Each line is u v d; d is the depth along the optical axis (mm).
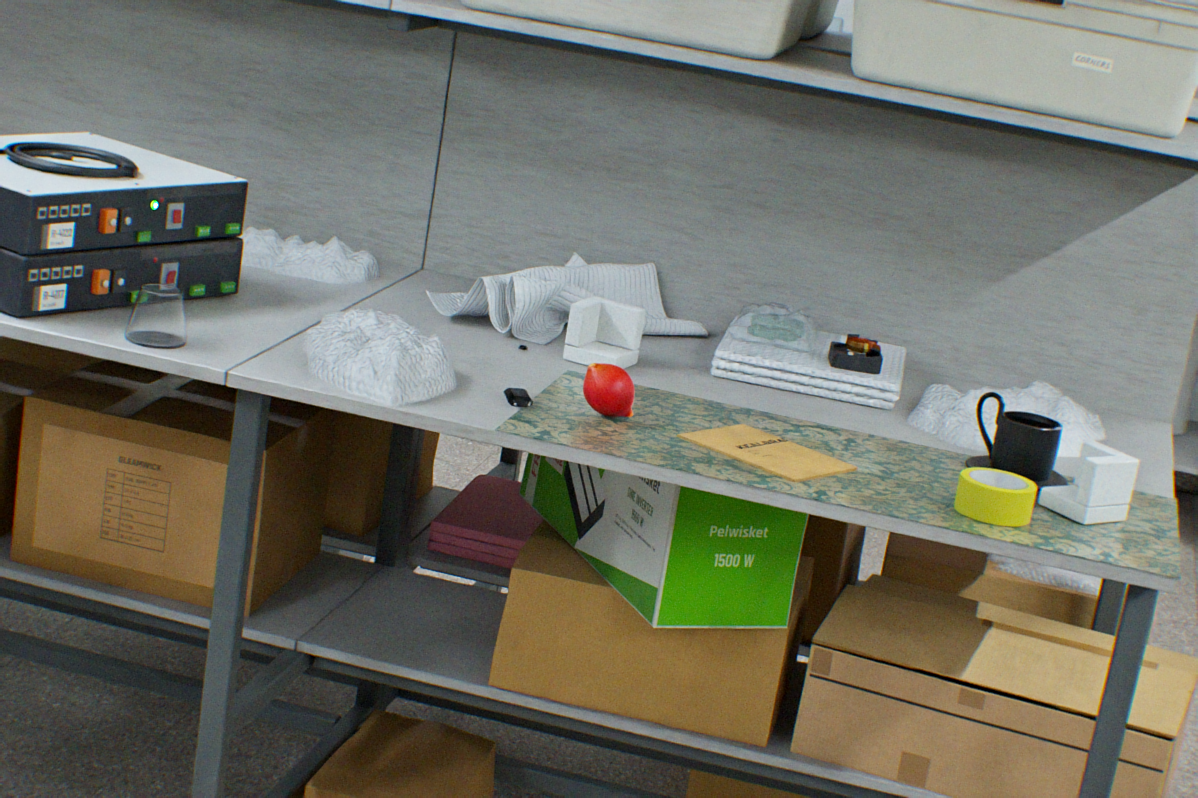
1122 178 3679
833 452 3234
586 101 3863
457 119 3924
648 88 3833
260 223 4052
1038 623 3797
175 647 4741
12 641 4265
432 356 3263
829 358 3584
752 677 3584
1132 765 3412
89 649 4655
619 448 3082
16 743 4170
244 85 4002
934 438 3404
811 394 3539
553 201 3916
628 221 3892
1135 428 3672
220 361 3198
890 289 3810
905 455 3279
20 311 3239
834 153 3783
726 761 3639
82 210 3277
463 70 3902
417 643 3810
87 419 3779
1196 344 6844
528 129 3898
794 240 3831
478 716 4350
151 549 3808
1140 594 3021
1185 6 3238
